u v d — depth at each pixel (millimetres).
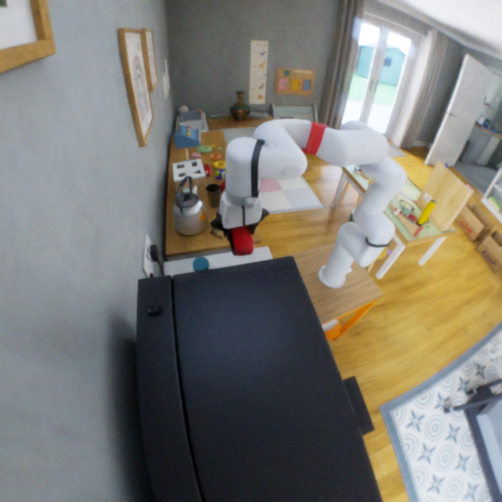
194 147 1553
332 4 1857
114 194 498
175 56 2121
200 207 947
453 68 2526
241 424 266
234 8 1819
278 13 1927
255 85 2604
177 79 2338
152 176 966
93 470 166
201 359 329
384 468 841
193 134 1562
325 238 2051
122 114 574
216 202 1102
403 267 1848
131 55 583
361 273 1039
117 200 516
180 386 304
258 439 252
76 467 143
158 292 402
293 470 220
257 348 344
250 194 479
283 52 2322
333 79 2518
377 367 1297
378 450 930
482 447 630
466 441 813
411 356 1324
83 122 341
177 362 328
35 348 171
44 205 232
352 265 1069
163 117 1453
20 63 127
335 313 906
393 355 1343
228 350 340
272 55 2335
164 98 1553
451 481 648
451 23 1595
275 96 2766
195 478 209
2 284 146
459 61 2403
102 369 301
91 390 250
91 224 368
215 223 588
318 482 205
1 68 103
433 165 3304
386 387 1200
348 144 453
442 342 1365
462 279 1748
